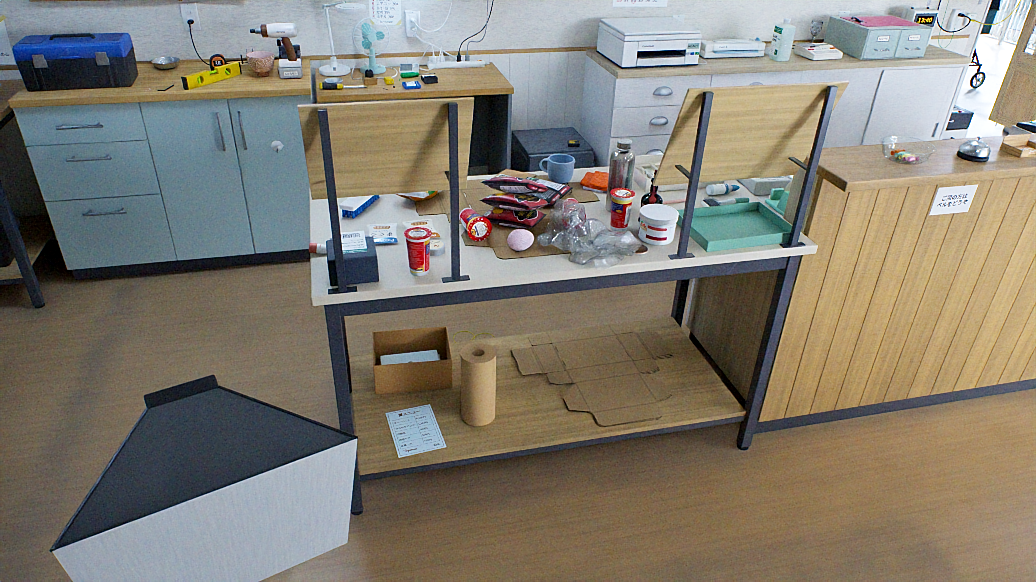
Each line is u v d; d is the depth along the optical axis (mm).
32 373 2726
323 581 1990
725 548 2119
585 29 3729
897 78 3807
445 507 2224
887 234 2200
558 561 2066
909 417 2638
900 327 2428
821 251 2172
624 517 2208
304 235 3404
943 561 2100
